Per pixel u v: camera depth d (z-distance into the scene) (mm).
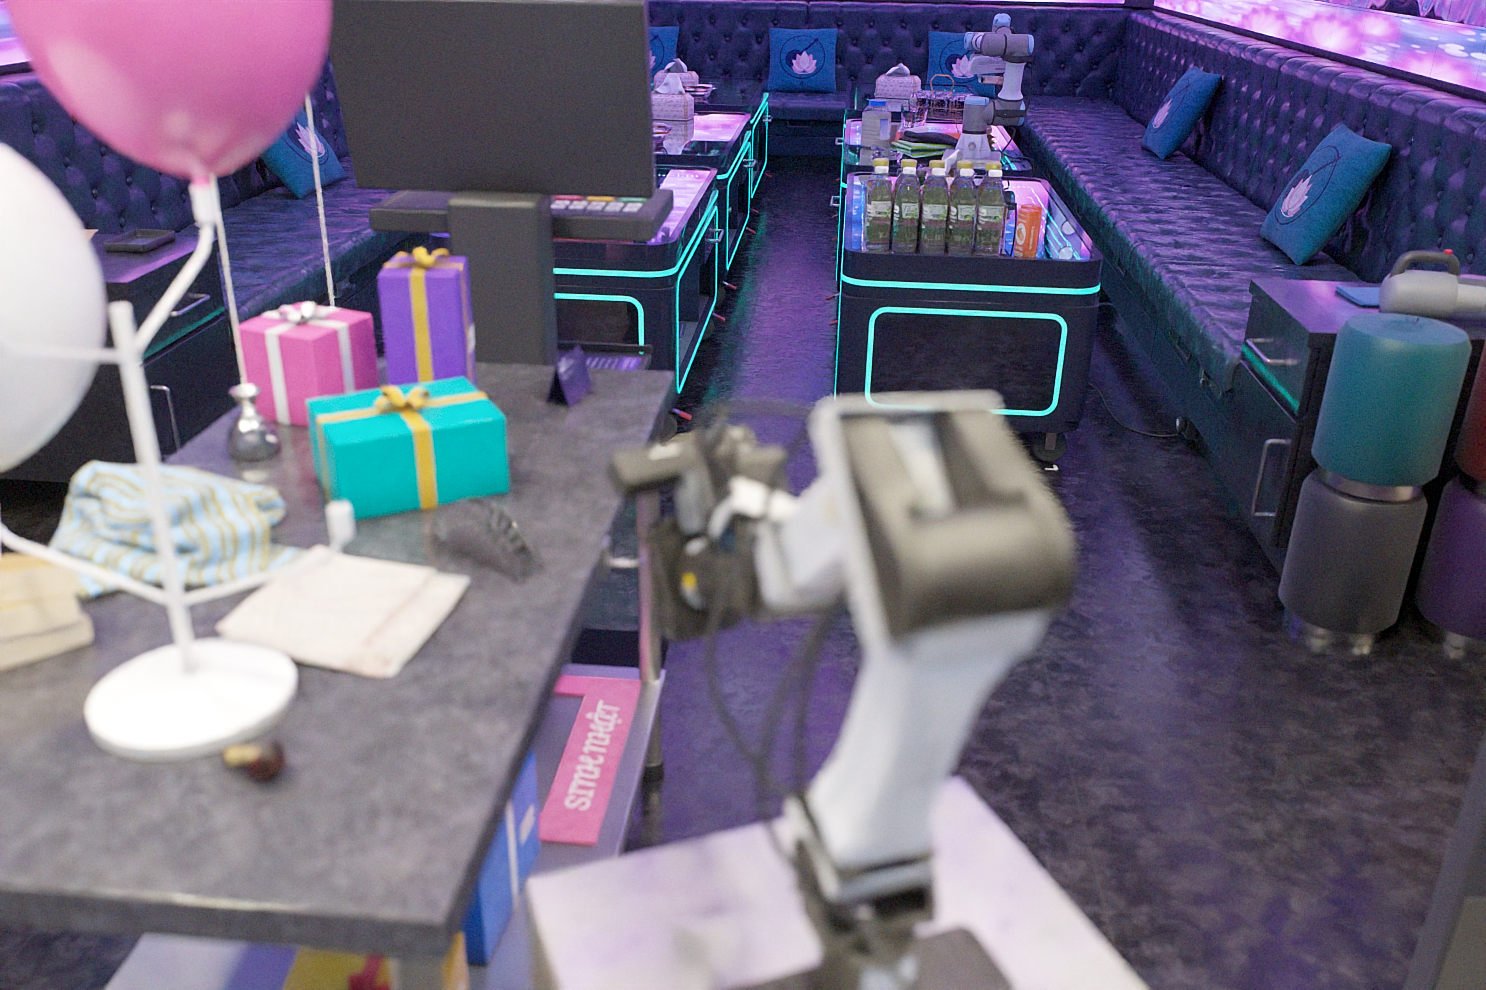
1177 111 5774
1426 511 2776
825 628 692
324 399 1532
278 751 1004
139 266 2966
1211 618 2772
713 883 939
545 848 1749
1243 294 3653
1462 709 2460
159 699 1072
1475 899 1587
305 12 992
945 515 610
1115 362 4415
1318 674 2568
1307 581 2660
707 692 2471
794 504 899
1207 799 2191
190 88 954
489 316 2033
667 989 844
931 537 595
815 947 881
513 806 1599
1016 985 853
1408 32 4171
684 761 2265
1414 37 4124
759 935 891
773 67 7930
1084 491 3391
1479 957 1625
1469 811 1570
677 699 2447
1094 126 6765
